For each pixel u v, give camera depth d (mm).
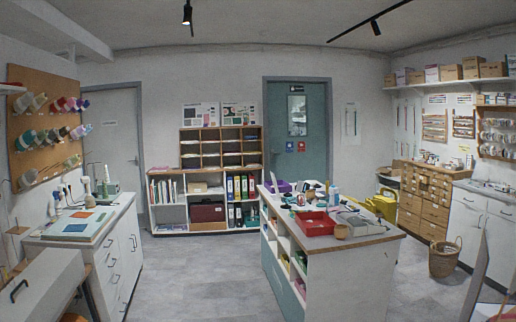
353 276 1624
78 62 3726
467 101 2941
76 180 2695
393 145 4689
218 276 2978
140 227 4307
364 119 4578
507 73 2066
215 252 3566
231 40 3947
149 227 4239
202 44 4055
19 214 1576
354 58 4432
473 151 2909
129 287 2336
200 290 2694
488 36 2367
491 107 2544
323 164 4640
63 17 2089
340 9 2640
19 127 1601
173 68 4034
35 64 1807
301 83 4430
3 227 1353
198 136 4197
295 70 4311
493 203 2164
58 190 2250
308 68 4338
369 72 4500
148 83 4003
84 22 2455
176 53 4012
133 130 4125
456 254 2364
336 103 4472
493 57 2401
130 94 4053
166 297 2536
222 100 4202
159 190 3913
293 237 1766
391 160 4750
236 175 4176
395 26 3017
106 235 1952
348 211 2085
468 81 2651
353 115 4519
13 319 717
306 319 1614
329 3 2494
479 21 2271
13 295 867
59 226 1783
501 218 2045
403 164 3795
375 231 1636
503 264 1942
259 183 4329
